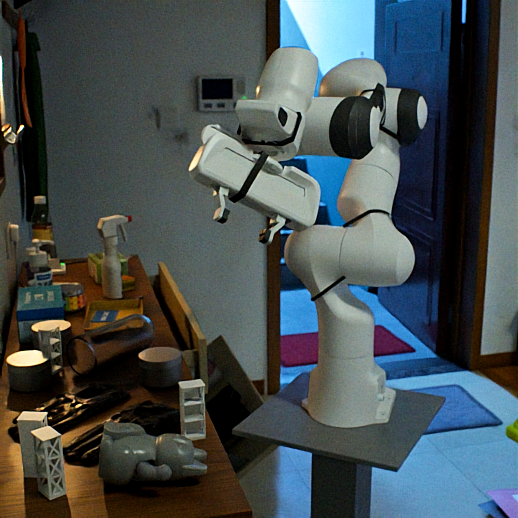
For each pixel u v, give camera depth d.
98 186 3.179
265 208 1.123
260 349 3.541
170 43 3.114
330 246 1.438
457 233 3.890
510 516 2.439
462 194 3.811
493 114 3.544
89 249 3.231
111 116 3.124
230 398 2.039
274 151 1.150
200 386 1.172
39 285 1.845
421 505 2.650
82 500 1.018
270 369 3.563
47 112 3.056
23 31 2.293
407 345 4.217
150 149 3.197
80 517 0.978
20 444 1.064
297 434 1.467
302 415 1.550
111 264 1.919
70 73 3.042
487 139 3.566
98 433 1.200
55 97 3.050
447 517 2.572
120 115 3.132
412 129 1.529
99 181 3.175
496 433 3.179
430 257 4.070
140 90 3.129
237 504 1.011
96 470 1.098
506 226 3.720
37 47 2.645
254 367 3.555
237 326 3.485
